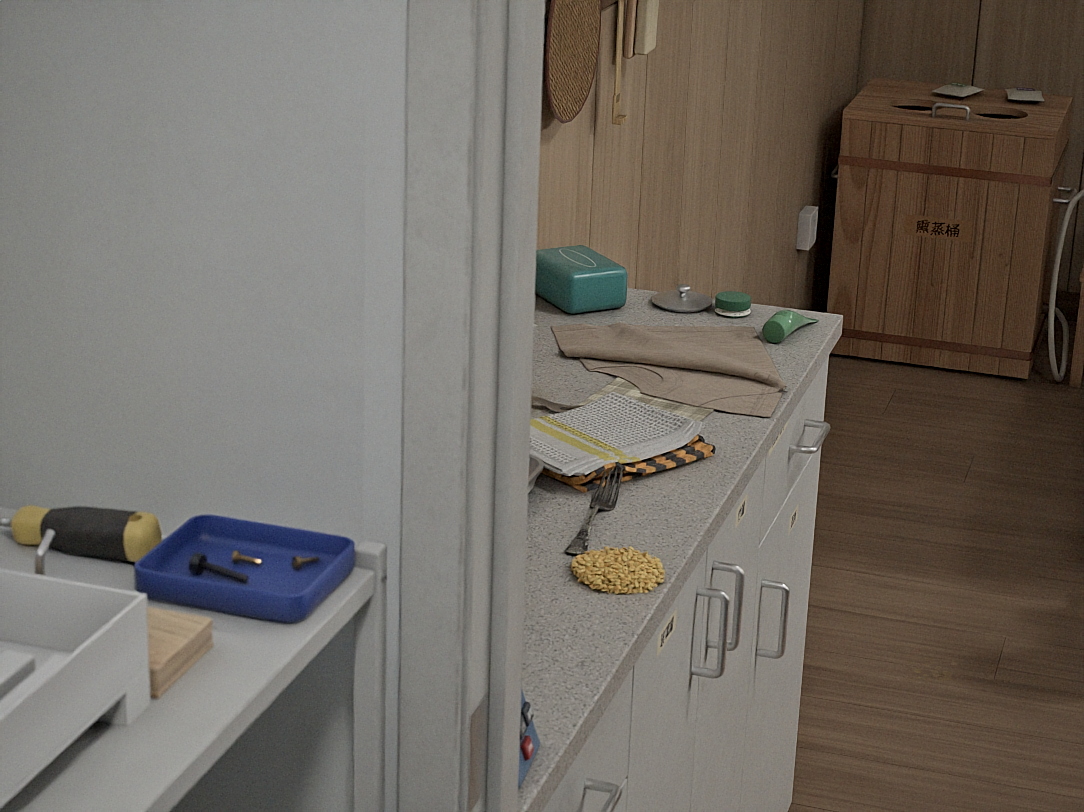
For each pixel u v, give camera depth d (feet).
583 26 10.280
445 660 4.990
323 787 5.249
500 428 4.949
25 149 4.933
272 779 5.287
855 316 17.707
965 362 17.545
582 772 6.504
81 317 5.031
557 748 6.059
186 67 4.744
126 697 4.131
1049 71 18.389
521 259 4.824
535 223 5.024
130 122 4.829
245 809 5.341
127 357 5.028
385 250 4.739
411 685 5.040
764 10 14.795
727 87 14.025
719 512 7.703
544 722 6.196
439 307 4.707
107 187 4.900
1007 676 12.672
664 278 13.091
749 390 8.803
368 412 4.881
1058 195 17.901
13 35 4.848
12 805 3.874
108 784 3.952
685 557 7.289
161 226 4.890
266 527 4.881
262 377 4.935
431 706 5.041
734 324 9.628
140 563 4.676
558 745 6.075
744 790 9.315
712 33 13.413
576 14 10.139
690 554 7.329
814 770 11.583
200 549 4.894
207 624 4.431
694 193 13.542
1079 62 18.291
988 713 12.242
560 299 9.672
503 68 4.648
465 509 4.871
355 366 4.854
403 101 4.615
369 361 4.839
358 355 4.842
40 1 4.801
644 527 7.509
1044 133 16.770
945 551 14.310
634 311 9.754
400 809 5.161
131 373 5.038
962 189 17.103
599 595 6.989
